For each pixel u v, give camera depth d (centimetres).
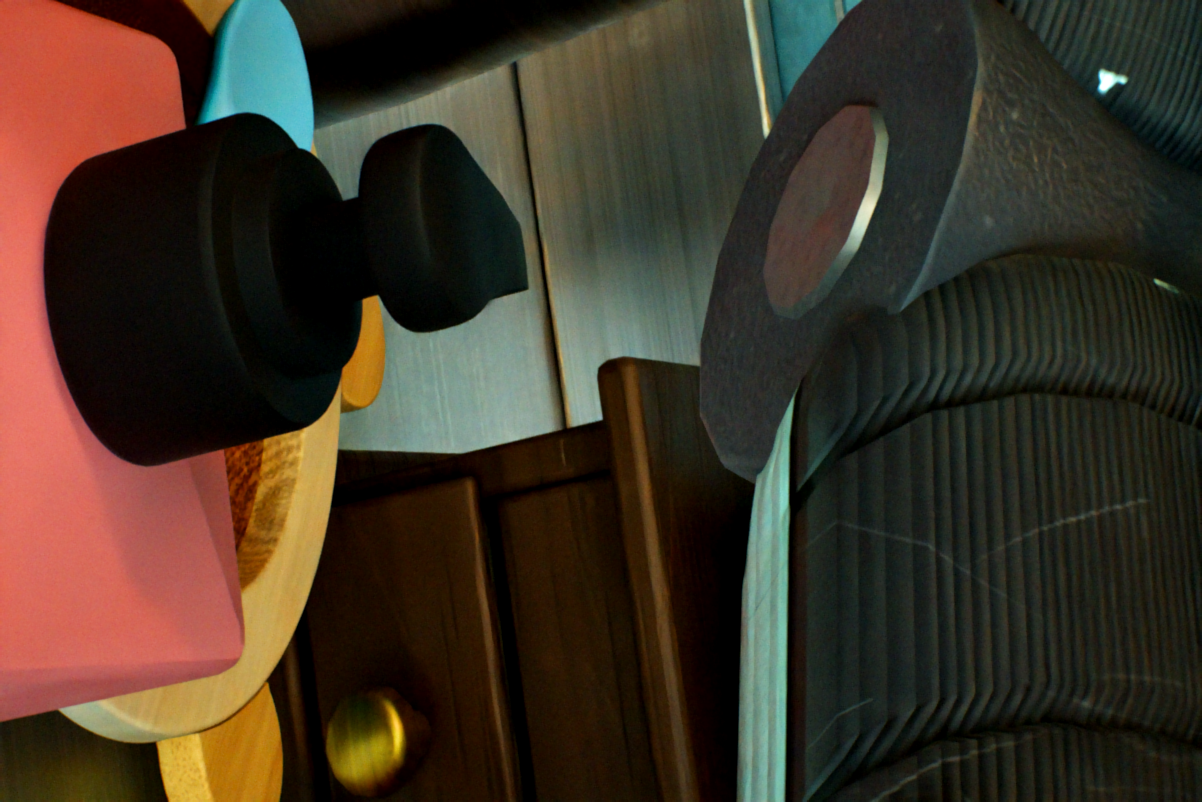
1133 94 11.6
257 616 52.8
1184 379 10.7
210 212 32.3
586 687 60.9
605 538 60.9
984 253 11.1
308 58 61.9
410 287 32.2
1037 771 9.5
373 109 64.4
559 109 83.5
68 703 37.8
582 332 83.1
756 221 12.7
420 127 32.6
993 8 11.6
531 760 61.4
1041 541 10.1
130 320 32.6
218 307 32.2
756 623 11.2
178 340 32.5
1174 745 9.6
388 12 60.8
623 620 60.7
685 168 81.9
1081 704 9.7
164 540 35.5
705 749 60.0
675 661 59.3
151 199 32.7
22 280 33.1
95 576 34.1
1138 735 9.6
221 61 53.3
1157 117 11.7
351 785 59.6
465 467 62.2
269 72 55.5
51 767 55.1
